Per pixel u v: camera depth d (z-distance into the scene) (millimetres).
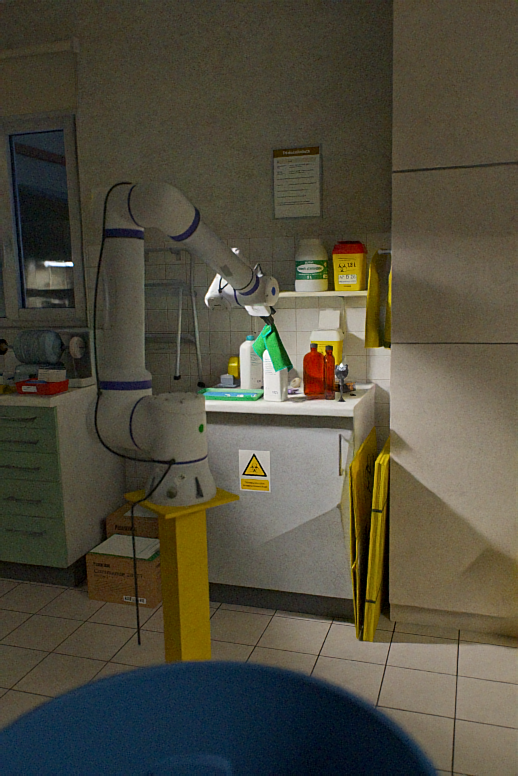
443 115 2375
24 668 2510
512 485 2504
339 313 3094
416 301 2502
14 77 3411
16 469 3080
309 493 2705
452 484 2570
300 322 3180
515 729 2109
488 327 2442
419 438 2579
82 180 3408
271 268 3181
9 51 3354
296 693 1064
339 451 2597
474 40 2308
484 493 2539
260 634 2707
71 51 3303
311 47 2977
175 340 3293
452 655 2525
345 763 1022
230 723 1109
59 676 2454
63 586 3177
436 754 2009
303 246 2984
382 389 3115
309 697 1053
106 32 3247
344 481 2654
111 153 3338
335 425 2629
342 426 2621
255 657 2544
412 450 2595
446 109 2369
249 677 1092
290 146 3060
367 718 978
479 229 2398
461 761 1977
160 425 1853
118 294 1923
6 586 3192
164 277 3350
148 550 3023
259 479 2760
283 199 3112
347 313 3108
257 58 3054
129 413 1914
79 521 3179
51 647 2650
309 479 2696
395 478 2632
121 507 3400
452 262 2443
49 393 3005
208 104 3154
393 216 2479
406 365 2550
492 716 2173
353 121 2973
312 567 2752
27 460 3053
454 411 2524
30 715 980
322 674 2425
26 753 976
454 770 1942
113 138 3323
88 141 3365
